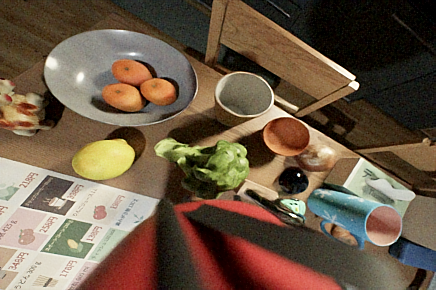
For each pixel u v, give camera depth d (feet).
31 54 2.626
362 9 2.385
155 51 0.779
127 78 0.723
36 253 0.702
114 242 0.781
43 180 0.734
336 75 0.977
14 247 0.685
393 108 4.349
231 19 0.890
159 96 0.745
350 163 1.086
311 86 1.134
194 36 3.392
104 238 0.772
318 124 4.032
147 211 0.832
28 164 0.729
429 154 1.223
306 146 0.935
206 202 0.183
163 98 0.762
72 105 0.625
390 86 3.362
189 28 3.382
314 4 2.586
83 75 0.722
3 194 0.694
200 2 3.496
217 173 0.497
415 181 4.764
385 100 4.215
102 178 0.658
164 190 0.867
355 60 3.163
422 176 4.871
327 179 1.135
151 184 0.853
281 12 2.920
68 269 0.725
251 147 1.028
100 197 0.785
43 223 0.719
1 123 0.585
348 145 4.221
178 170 0.896
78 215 0.755
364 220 0.717
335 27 2.767
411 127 4.720
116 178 0.814
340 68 0.952
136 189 0.832
